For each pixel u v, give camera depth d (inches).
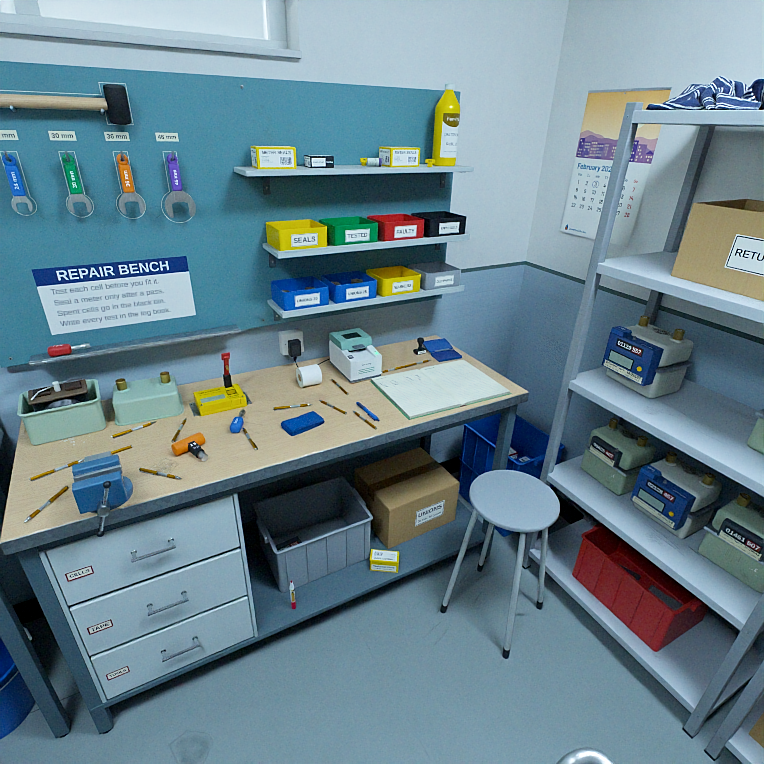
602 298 79.20
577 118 76.39
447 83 69.95
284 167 58.75
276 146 58.99
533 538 82.19
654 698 66.69
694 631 70.60
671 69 63.10
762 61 54.72
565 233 82.89
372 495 81.49
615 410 62.25
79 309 58.58
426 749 60.53
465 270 86.20
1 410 60.53
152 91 52.95
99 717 59.41
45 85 48.65
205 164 58.39
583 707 65.41
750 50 55.47
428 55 66.95
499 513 63.98
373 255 74.51
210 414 62.79
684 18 60.59
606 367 66.49
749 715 60.61
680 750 61.17
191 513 53.10
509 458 85.21
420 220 68.69
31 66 47.59
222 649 64.68
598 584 74.05
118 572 51.88
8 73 47.03
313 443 57.75
